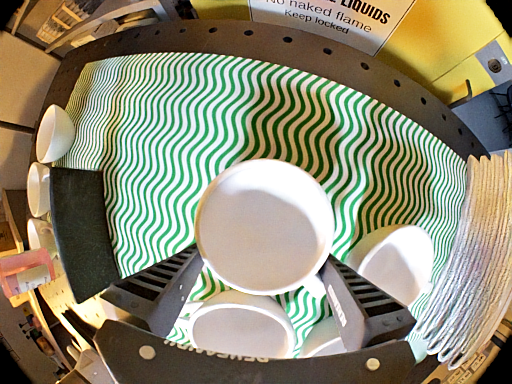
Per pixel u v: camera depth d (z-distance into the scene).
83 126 0.206
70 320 0.206
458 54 0.099
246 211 0.174
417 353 0.152
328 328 0.136
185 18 0.391
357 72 0.171
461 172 0.154
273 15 0.245
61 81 0.225
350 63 0.172
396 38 0.174
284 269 0.143
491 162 0.093
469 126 0.860
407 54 0.191
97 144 0.201
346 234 0.173
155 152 0.191
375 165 0.170
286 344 0.131
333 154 0.174
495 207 0.079
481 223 0.104
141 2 0.216
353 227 0.172
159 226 0.191
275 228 0.171
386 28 0.167
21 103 0.305
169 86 0.190
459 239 0.142
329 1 0.171
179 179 0.188
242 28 0.184
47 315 0.328
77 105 0.210
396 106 0.167
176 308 0.084
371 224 0.170
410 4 0.092
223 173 0.124
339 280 0.099
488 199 0.099
